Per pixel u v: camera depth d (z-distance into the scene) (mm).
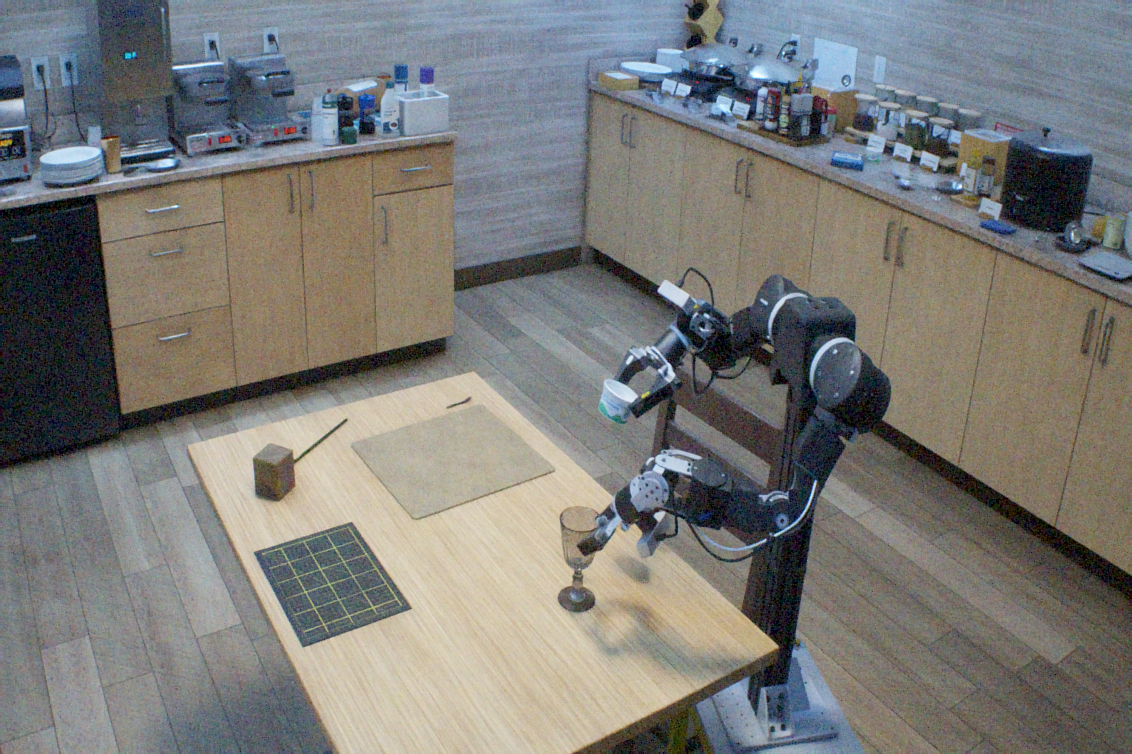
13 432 3622
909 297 3838
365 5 4626
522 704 1640
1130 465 3115
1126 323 3053
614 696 1664
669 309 5315
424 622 1807
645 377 4602
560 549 2020
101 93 3661
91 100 4069
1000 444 3568
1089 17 3780
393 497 2155
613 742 1602
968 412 3681
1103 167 3849
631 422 4229
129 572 3189
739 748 1958
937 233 3667
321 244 4131
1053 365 3320
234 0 4277
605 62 5462
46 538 3315
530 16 5135
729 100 4875
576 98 5457
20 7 3788
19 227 3410
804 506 1632
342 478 2210
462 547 2011
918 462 4032
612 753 2640
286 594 1848
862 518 3661
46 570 3164
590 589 1912
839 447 1623
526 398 4376
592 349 4839
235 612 3055
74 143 4032
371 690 1649
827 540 3532
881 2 4690
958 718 2767
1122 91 3717
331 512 2094
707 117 4783
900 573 3371
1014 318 3431
